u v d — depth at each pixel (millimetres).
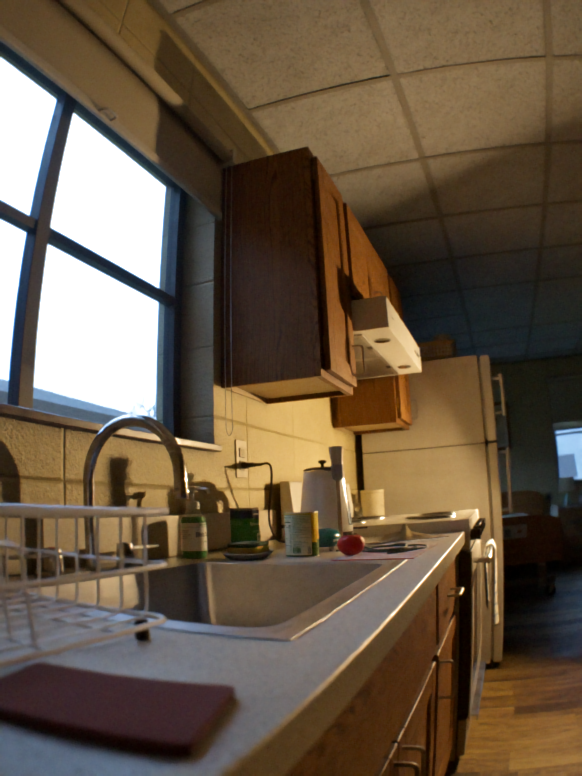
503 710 1907
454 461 2770
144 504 1205
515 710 1879
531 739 1564
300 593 1038
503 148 2218
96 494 1055
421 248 3329
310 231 1607
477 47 1589
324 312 1574
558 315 4650
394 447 2894
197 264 1676
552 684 2084
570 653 2474
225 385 1580
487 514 2661
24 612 430
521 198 2667
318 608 599
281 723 267
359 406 2608
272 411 1968
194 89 1606
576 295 4125
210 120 1705
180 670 367
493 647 2516
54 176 1138
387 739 610
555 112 1910
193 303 1655
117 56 1175
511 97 1854
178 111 1426
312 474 1567
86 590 790
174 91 1367
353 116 2045
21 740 207
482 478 2703
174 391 1584
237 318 1643
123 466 1152
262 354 1593
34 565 836
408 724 750
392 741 681
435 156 2321
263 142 2164
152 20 1357
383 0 1398
